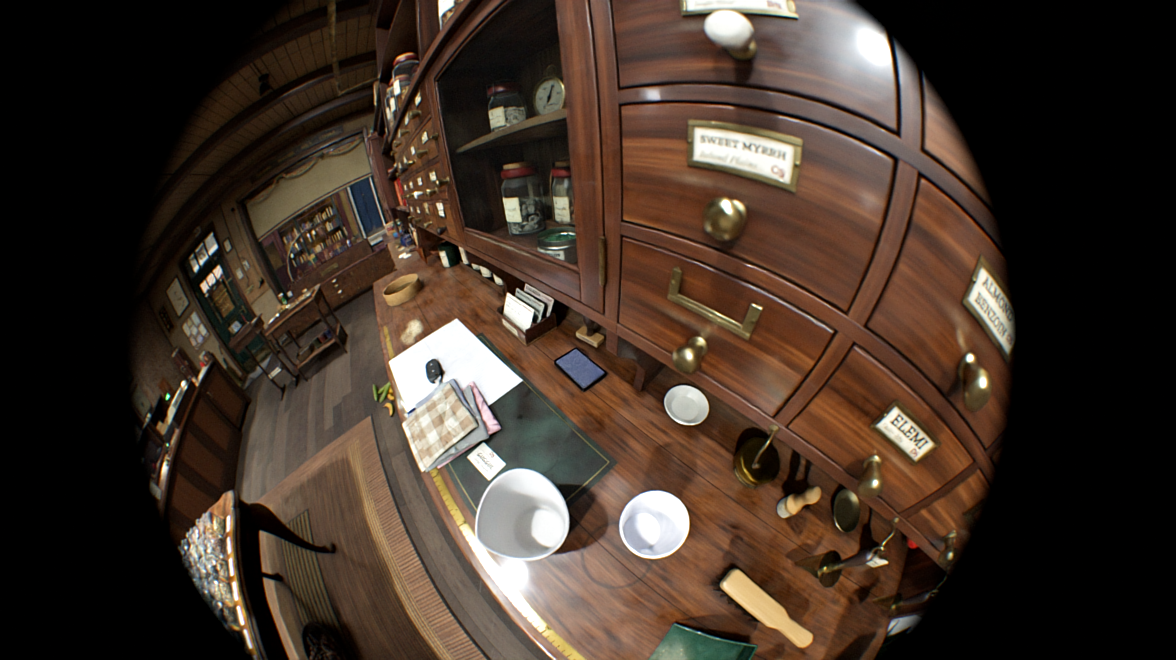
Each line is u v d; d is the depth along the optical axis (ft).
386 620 1.612
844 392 0.333
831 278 0.290
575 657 0.481
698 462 1.126
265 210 4.855
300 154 4.808
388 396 5.146
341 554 2.298
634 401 1.461
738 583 0.538
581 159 0.603
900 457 0.190
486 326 2.123
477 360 1.818
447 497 1.072
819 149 0.189
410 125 1.480
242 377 6.019
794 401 0.462
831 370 0.352
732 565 0.694
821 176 0.215
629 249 0.672
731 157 0.330
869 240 0.192
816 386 0.397
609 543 0.892
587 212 0.711
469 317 2.253
